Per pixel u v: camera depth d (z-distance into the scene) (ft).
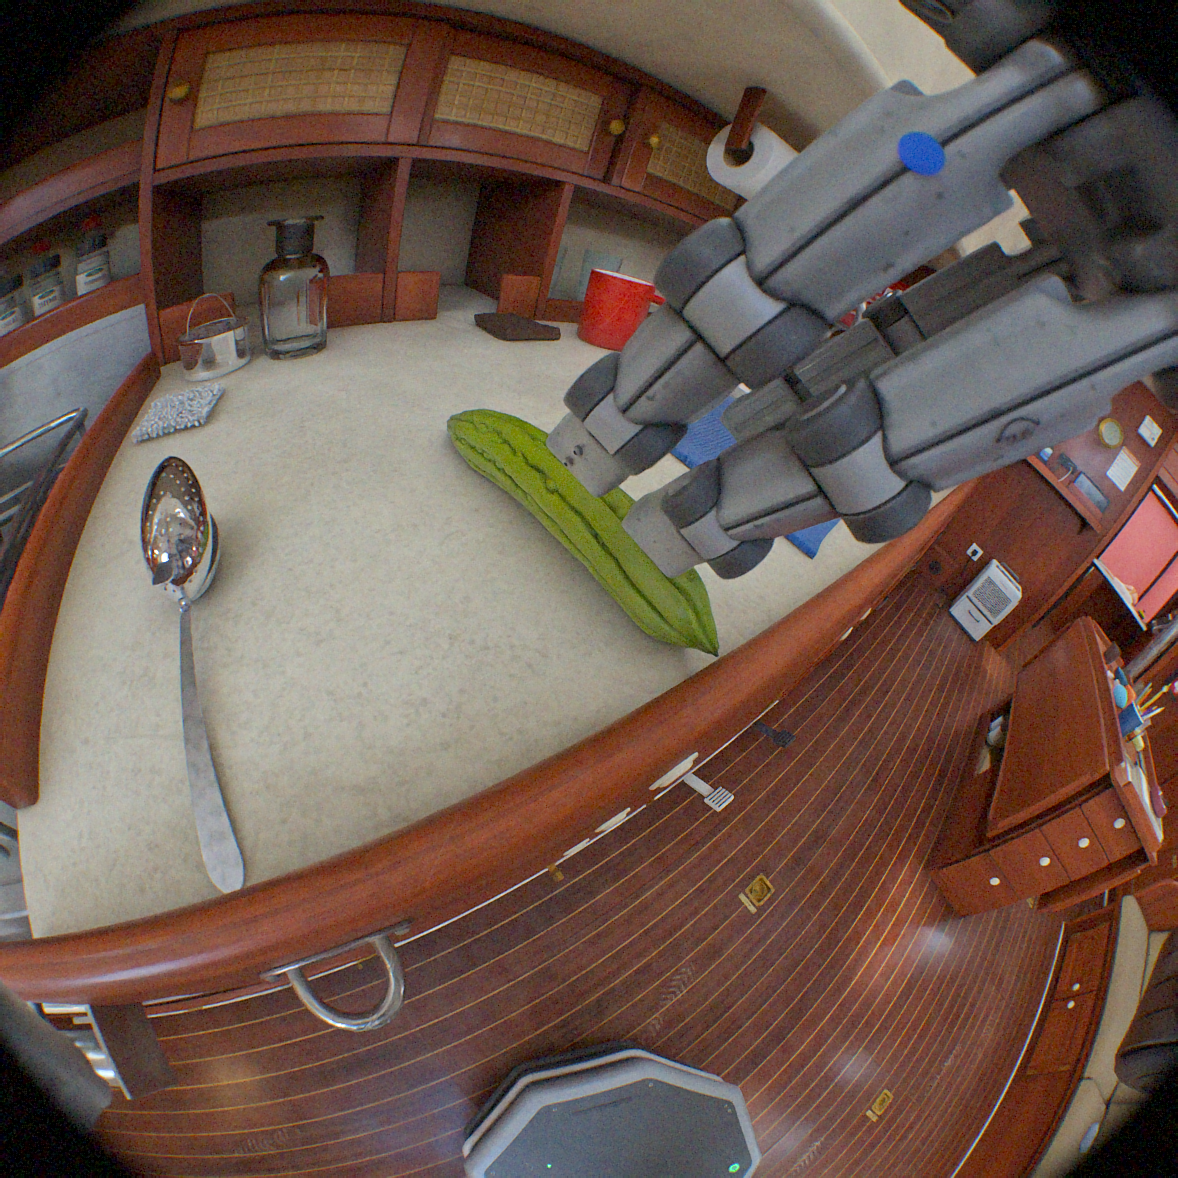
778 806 3.451
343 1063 1.261
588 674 0.491
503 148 0.958
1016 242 1.225
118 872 0.167
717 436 1.076
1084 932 1.895
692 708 0.384
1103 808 1.488
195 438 0.593
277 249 0.685
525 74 0.737
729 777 3.572
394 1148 0.859
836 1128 1.171
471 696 0.433
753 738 3.921
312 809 0.303
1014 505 5.646
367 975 1.801
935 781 3.979
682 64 0.700
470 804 0.282
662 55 0.663
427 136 0.798
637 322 1.414
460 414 0.691
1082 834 1.629
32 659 0.202
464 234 1.768
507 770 0.389
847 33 0.261
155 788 0.242
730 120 1.101
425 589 0.512
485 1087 1.435
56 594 0.278
